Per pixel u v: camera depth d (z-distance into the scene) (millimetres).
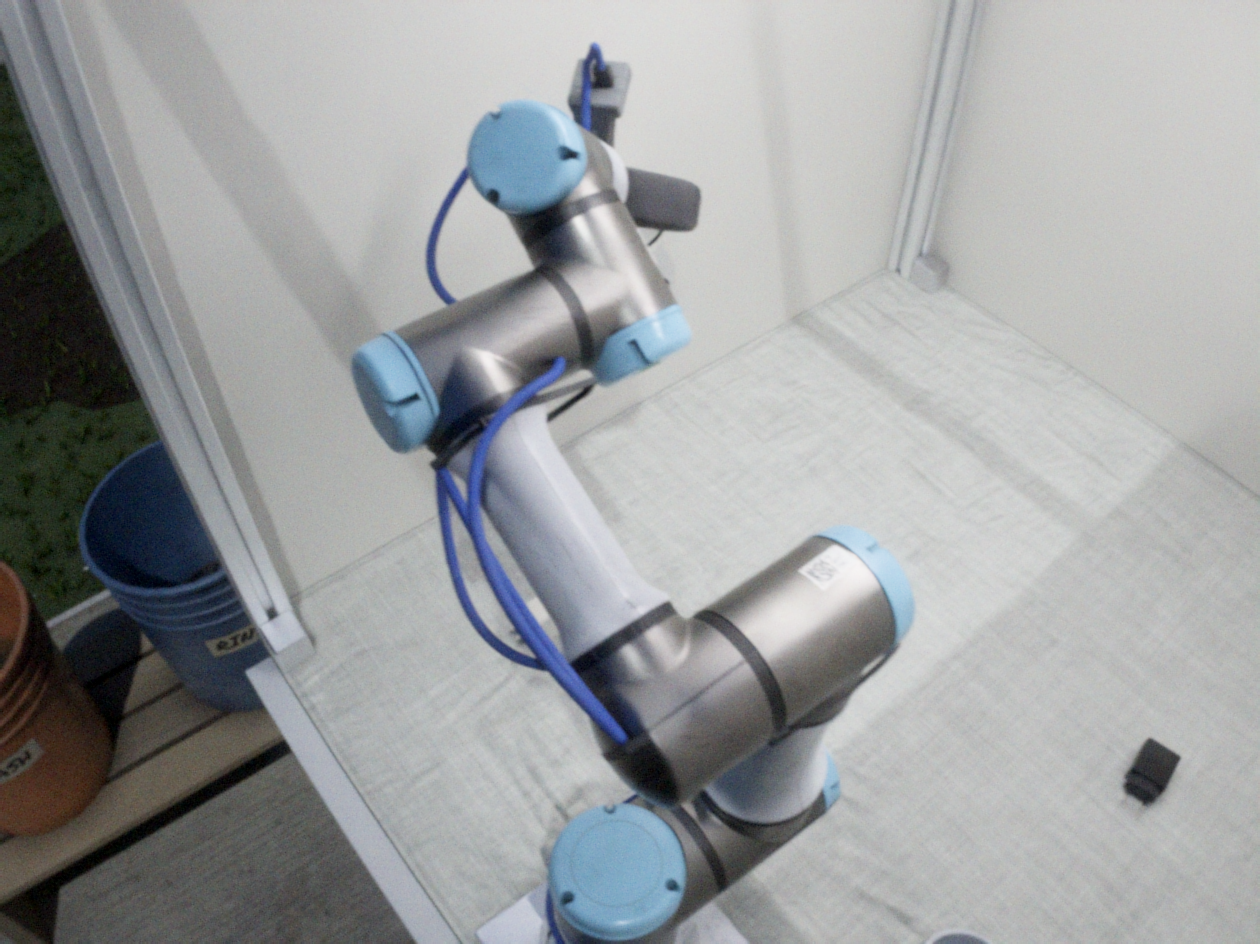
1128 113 1044
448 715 936
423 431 497
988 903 813
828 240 1282
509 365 509
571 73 857
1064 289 1235
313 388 882
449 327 502
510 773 897
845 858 844
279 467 910
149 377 717
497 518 497
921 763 905
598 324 534
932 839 854
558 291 526
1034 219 1221
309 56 691
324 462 944
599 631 471
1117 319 1190
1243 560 1065
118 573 1432
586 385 533
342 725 926
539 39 813
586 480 1140
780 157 1116
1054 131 1135
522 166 522
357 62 719
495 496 494
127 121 629
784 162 1127
